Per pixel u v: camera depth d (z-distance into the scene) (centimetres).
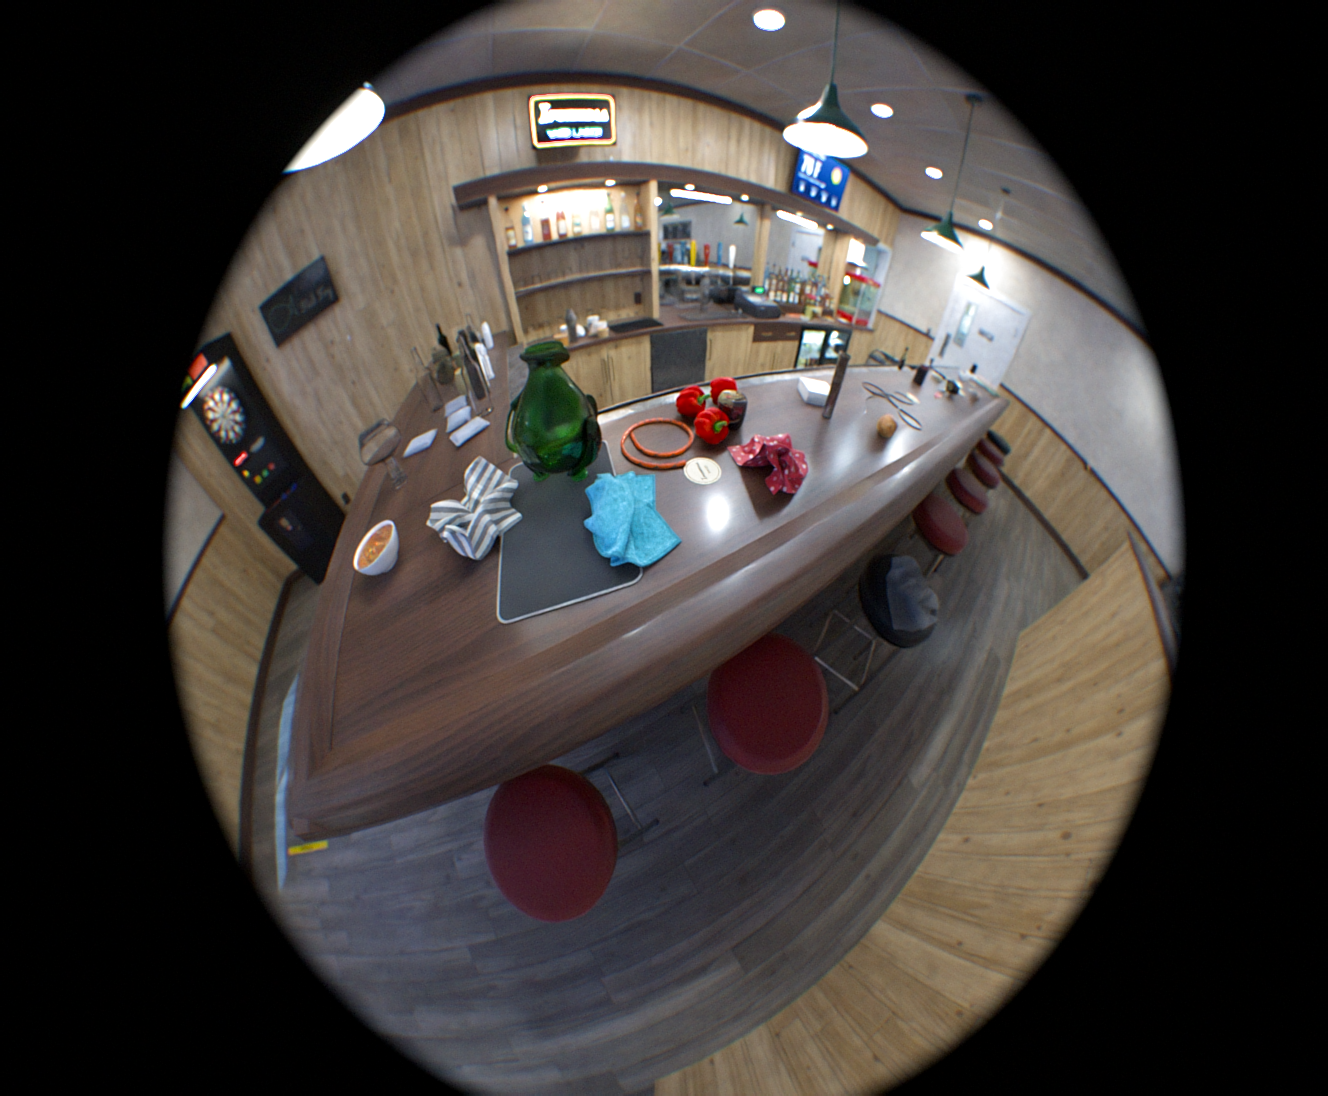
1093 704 39.4
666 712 133.6
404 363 152.2
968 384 176.4
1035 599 158.2
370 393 145.4
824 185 179.9
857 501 58.5
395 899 59.2
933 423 98.8
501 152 92.0
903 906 62.9
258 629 102.1
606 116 89.5
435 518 49.8
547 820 49.6
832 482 66.7
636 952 69.3
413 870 71.9
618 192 149.9
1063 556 191.3
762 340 258.9
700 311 240.3
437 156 70.5
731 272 219.0
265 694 91.4
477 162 88.8
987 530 210.6
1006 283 158.3
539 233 148.0
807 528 53.7
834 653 148.7
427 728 30.9
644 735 127.0
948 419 106.0
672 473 66.8
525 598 47.3
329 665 34.0
